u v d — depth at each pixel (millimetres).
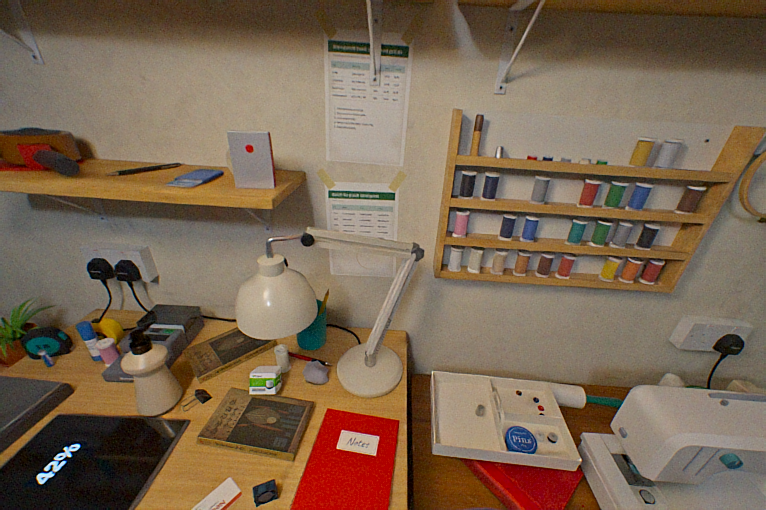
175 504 473
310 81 606
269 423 578
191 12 563
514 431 664
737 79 580
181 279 831
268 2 552
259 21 565
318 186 702
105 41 589
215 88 618
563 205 670
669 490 609
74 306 888
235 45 583
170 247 788
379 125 638
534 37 560
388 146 656
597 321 843
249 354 730
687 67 573
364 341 807
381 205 716
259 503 475
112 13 569
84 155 689
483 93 605
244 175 539
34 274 842
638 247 699
